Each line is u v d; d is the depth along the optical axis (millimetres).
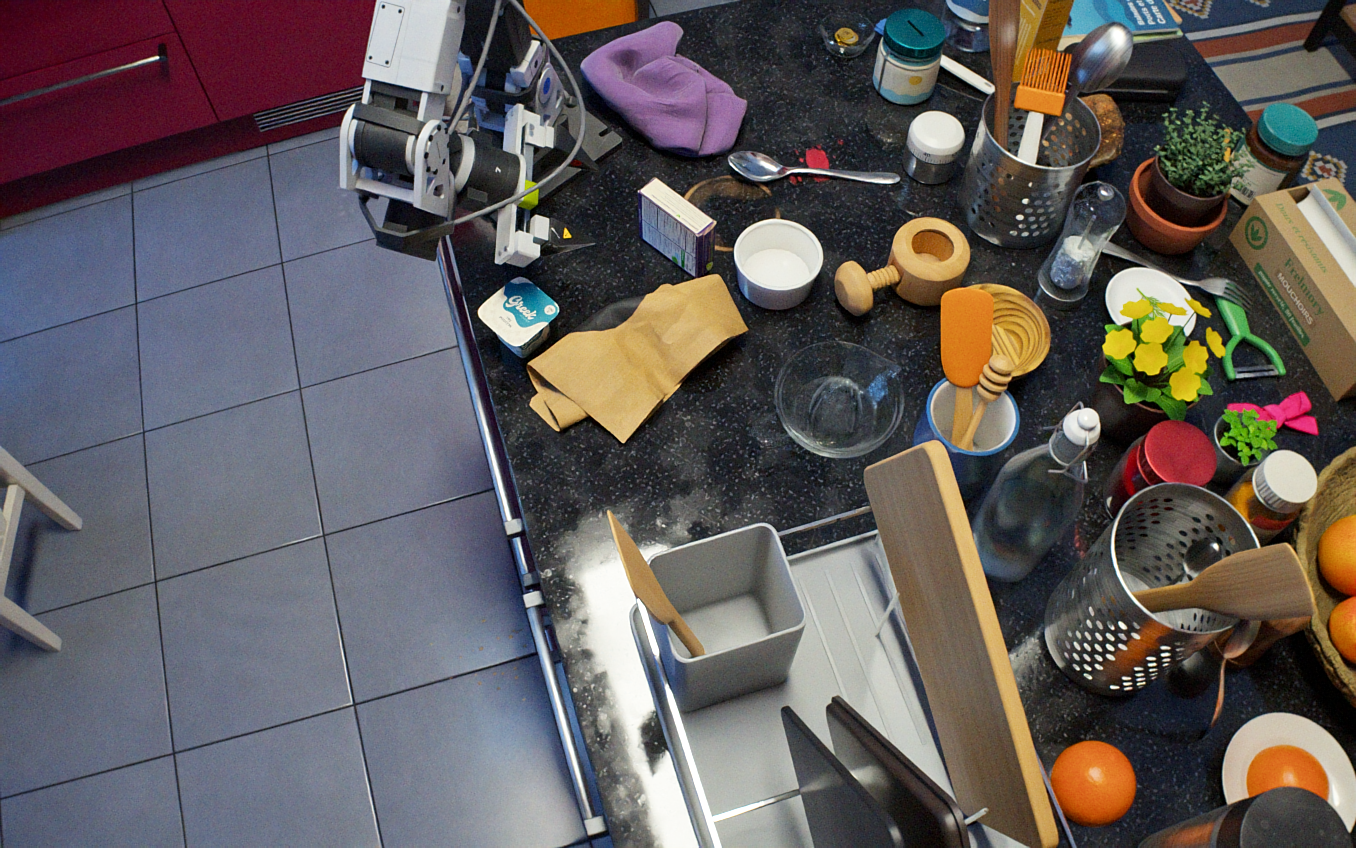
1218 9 2685
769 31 1315
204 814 1736
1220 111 1257
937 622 810
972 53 1299
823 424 1049
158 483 2035
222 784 1761
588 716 914
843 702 766
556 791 1762
